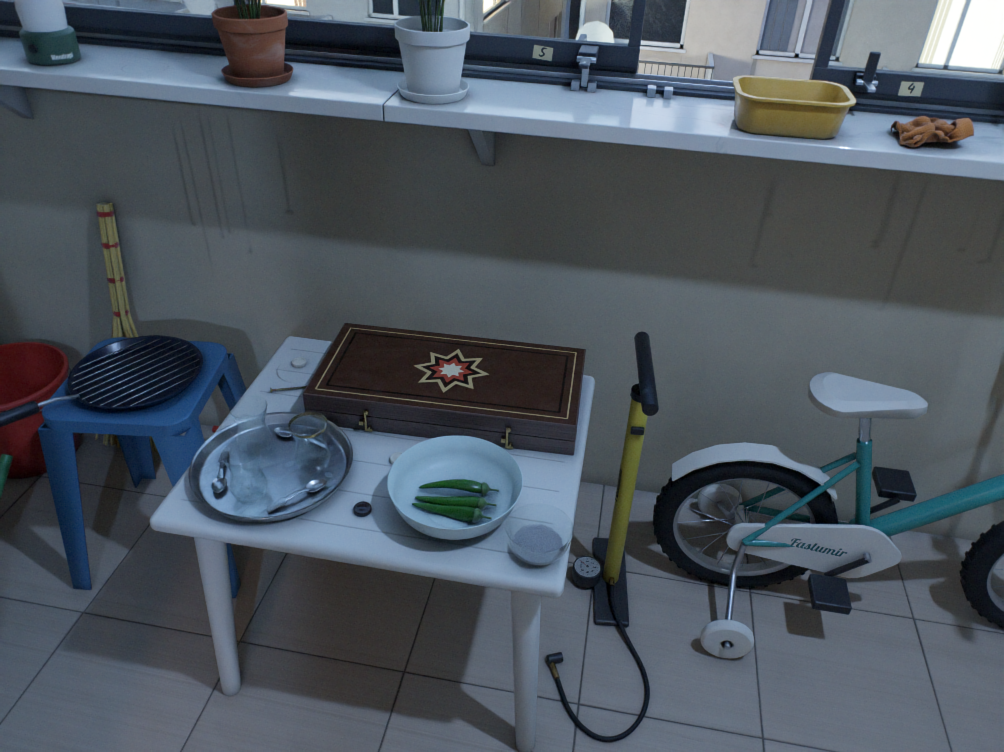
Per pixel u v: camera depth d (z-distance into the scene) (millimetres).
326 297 1761
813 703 1476
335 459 1277
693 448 1819
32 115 1629
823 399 1357
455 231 1609
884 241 1462
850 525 1500
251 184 1631
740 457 1481
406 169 1551
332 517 1176
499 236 1598
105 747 1361
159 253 1774
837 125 1229
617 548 1605
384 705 1442
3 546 1712
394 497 1165
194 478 1215
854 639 1595
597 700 1465
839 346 1603
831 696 1489
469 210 1577
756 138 1239
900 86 1348
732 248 1523
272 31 1322
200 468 1246
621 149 1452
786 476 1487
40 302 1922
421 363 1397
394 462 1189
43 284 1887
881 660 1557
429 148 1517
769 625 1615
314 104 1333
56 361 1935
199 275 1789
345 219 1639
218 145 1594
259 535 1144
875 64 1310
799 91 1307
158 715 1411
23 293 1915
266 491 1213
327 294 1756
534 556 1104
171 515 1168
